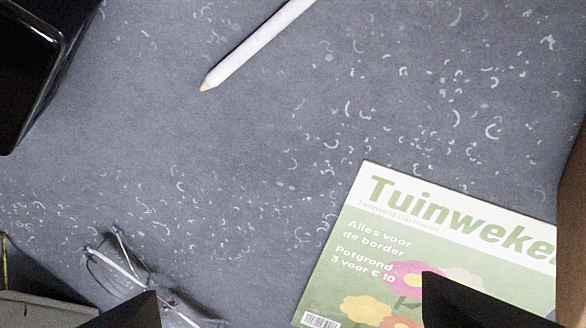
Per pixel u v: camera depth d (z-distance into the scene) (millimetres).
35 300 587
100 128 454
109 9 380
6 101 375
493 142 376
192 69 395
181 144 444
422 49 345
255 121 412
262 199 463
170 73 402
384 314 519
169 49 389
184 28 375
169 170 467
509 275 449
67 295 635
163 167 466
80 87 431
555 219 405
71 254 580
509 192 399
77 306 619
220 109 412
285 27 357
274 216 473
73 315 610
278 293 541
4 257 578
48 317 587
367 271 486
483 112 363
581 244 303
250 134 421
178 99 415
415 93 366
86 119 451
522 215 408
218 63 387
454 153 389
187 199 485
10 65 353
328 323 549
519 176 389
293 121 403
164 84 410
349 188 432
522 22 321
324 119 396
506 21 323
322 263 494
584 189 316
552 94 345
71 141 472
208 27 370
